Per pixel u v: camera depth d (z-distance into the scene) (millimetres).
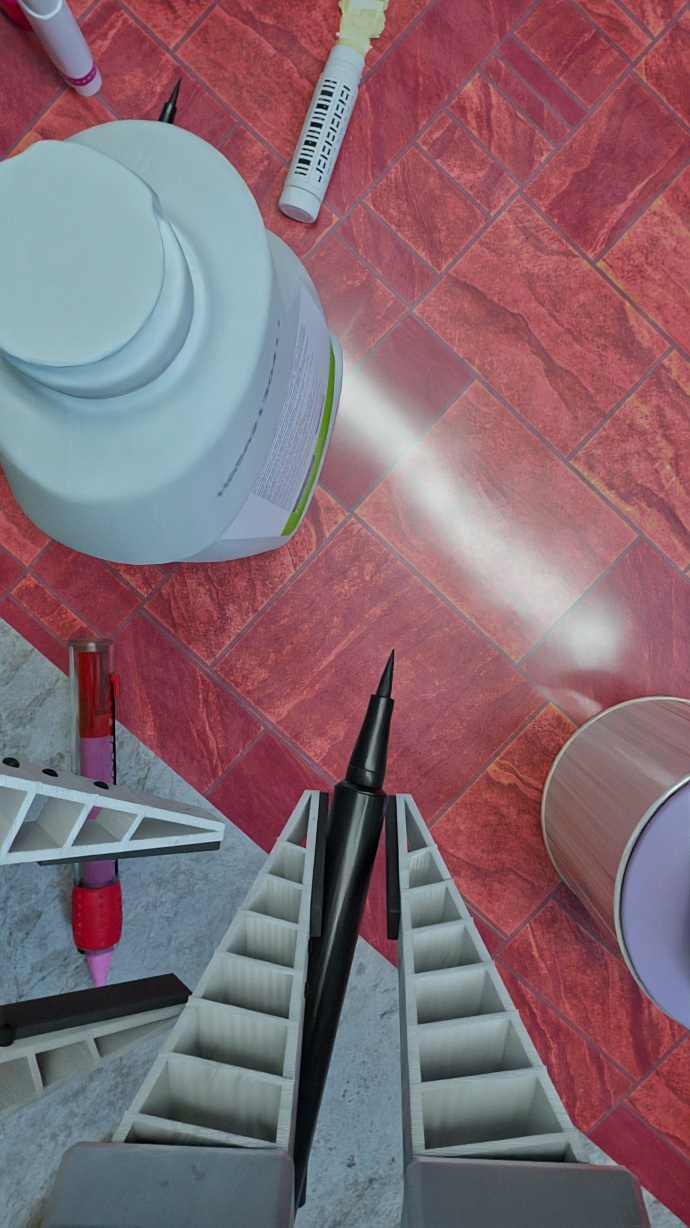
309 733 374
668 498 368
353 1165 393
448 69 352
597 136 355
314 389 262
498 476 366
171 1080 125
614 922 284
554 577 370
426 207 356
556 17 351
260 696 372
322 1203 394
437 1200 104
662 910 270
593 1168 108
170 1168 107
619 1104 392
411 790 377
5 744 373
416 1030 129
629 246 359
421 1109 117
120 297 114
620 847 286
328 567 368
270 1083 120
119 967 383
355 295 359
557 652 373
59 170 113
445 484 366
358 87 352
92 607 368
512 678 374
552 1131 119
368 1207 395
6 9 336
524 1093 124
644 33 352
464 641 372
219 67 350
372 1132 391
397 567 369
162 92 350
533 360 362
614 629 373
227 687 372
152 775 375
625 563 370
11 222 113
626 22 351
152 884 380
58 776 135
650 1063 390
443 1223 102
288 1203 105
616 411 365
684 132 355
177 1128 114
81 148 113
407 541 368
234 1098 124
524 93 353
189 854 379
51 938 381
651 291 361
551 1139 114
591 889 310
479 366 362
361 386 362
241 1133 127
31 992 383
